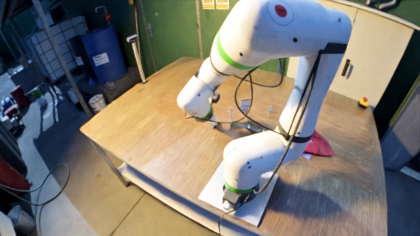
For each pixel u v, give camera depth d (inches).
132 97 49.78
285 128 20.65
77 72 113.03
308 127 19.02
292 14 8.58
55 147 82.50
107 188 64.98
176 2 67.31
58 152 79.63
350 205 25.45
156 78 57.08
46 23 46.88
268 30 8.89
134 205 60.39
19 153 77.19
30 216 51.08
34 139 89.37
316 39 9.97
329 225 23.74
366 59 39.28
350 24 10.32
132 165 33.76
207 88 25.20
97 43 80.66
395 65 34.66
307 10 8.76
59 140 86.38
